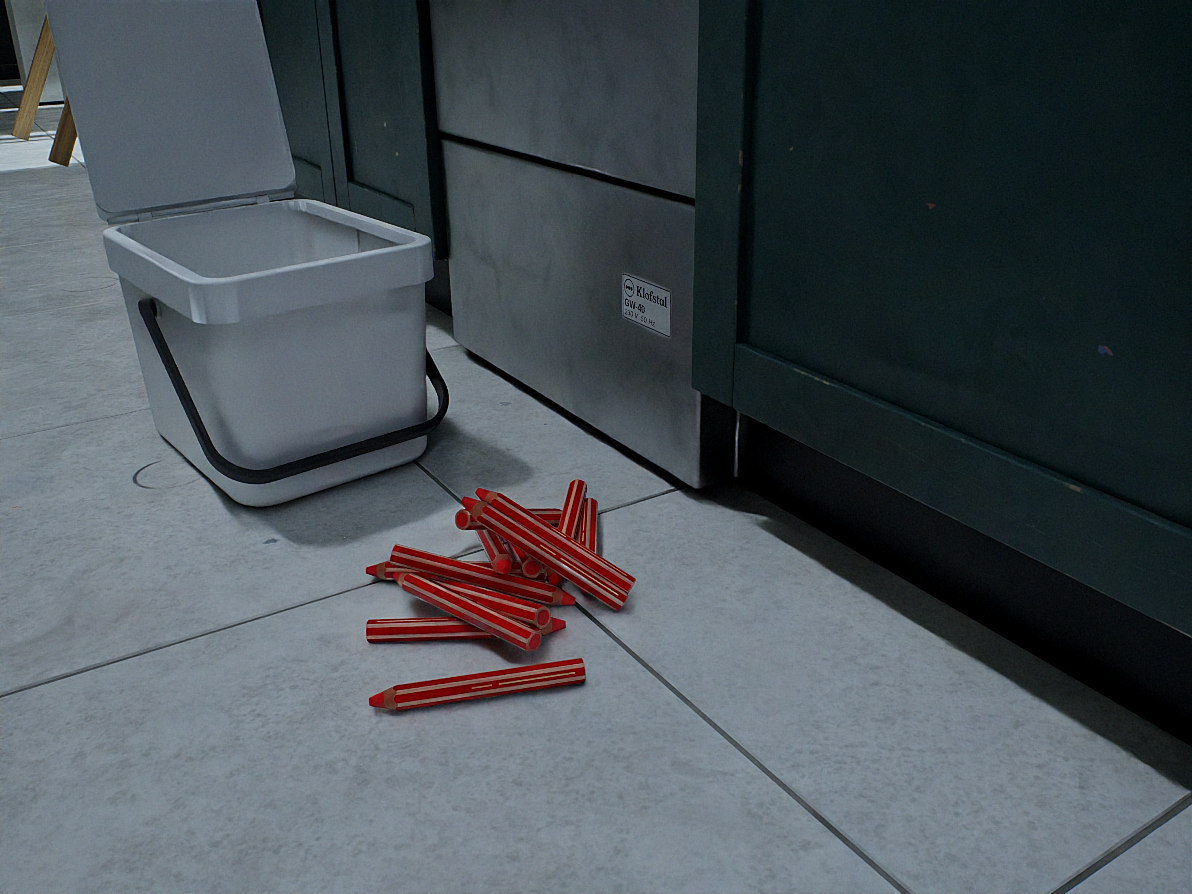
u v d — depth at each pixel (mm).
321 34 1310
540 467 925
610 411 938
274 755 587
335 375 848
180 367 860
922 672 649
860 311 643
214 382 804
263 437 826
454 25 1020
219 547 802
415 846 524
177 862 515
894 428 631
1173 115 454
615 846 523
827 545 794
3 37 4769
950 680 641
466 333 1168
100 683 648
